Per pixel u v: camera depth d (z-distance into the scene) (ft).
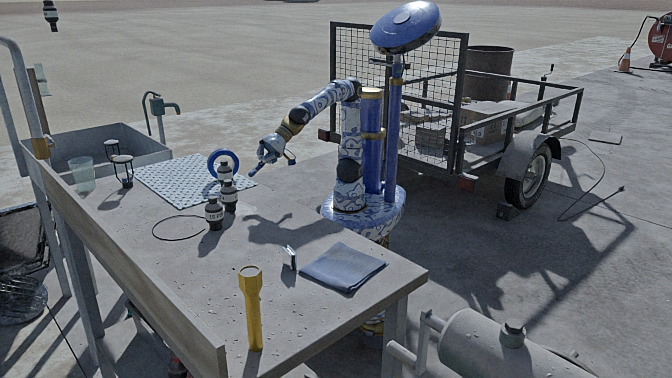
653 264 9.453
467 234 10.560
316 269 4.002
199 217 4.930
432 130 11.164
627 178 13.594
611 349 7.262
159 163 6.332
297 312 3.518
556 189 12.862
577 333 7.592
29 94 5.308
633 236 10.493
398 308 4.070
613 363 6.996
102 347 6.140
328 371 6.841
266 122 18.937
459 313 2.796
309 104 5.363
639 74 28.940
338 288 3.756
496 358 2.534
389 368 4.381
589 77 27.994
